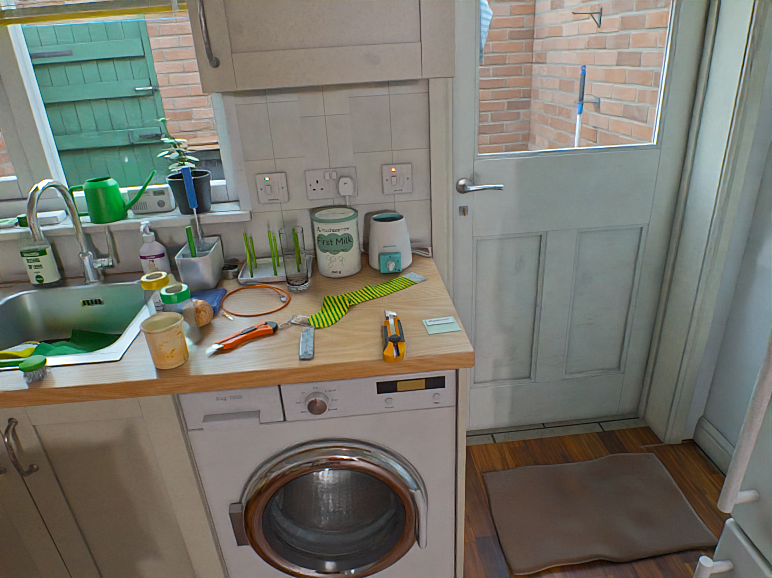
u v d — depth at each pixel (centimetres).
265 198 147.0
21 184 153.3
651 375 204.3
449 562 136.7
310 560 128.3
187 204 145.7
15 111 142.8
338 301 122.4
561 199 174.3
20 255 148.7
